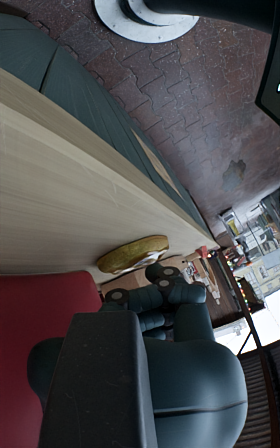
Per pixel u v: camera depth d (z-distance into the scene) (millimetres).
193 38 459
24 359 68
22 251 81
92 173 56
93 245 122
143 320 109
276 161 2396
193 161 1575
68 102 125
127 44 442
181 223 165
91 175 57
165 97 808
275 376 813
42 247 89
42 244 85
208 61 610
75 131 50
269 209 4818
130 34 373
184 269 413
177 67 628
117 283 357
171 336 120
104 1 184
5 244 66
